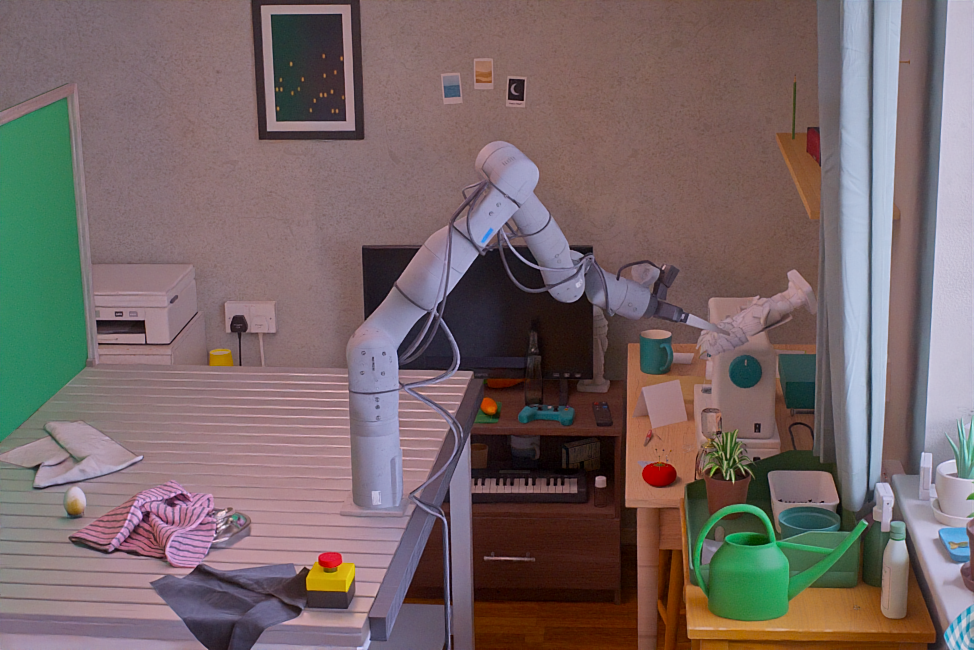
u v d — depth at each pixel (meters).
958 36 2.993
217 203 5.049
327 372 4.143
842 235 3.025
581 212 4.970
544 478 4.894
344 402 3.929
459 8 4.840
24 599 2.968
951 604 2.725
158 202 5.062
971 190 3.063
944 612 2.707
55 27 4.946
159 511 3.189
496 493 4.833
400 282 3.239
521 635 4.657
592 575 4.789
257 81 4.921
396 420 3.278
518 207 3.171
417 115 4.932
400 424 3.780
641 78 4.852
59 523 3.278
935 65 3.100
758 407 3.676
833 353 3.210
